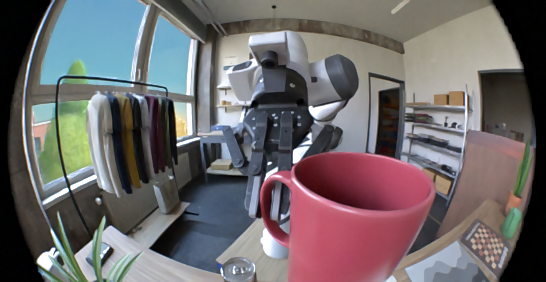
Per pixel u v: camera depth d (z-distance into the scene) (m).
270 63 0.128
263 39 0.115
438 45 1.175
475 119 0.758
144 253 0.268
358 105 2.746
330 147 0.625
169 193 1.330
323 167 0.107
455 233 0.201
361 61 2.532
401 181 0.074
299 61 0.182
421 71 1.896
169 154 1.146
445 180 1.267
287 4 1.892
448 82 1.237
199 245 1.120
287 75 0.166
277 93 0.159
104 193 0.724
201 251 1.052
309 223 0.053
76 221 0.372
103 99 0.480
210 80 2.662
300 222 0.059
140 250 0.272
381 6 1.341
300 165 0.089
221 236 1.286
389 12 1.399
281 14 2.227
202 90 2.673
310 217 0.052
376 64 2.506
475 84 0.618
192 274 0.258
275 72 0.150
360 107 2.751
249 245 0.567
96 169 0.598
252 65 0.195
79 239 0.332
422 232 0.929
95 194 0.672
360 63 2.545
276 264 0.466
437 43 1.178
